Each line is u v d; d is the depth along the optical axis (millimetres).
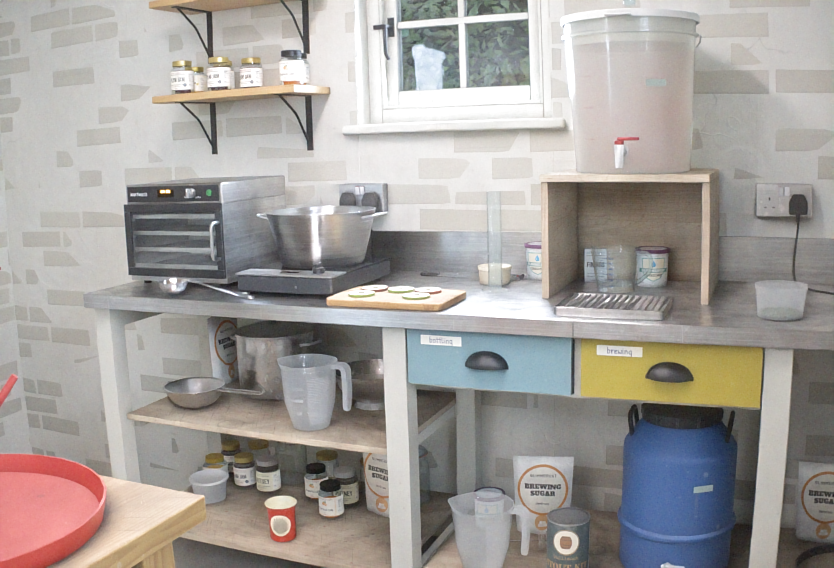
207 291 2413
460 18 2613
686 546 2026
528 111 2544
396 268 2683
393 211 2677
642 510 2071
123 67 3005
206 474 2728
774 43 2169
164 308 2327
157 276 2547
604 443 2523
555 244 2186
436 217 2624
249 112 2825
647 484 2051
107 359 2480
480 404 2621
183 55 2896
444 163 2588
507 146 2505
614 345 1891
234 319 2877
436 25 2649
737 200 2273
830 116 2141
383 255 2694
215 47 2841
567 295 2177
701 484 2001
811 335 1691
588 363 1920
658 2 2272
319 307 2135
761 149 2227
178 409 2556
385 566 2244
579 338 1941
